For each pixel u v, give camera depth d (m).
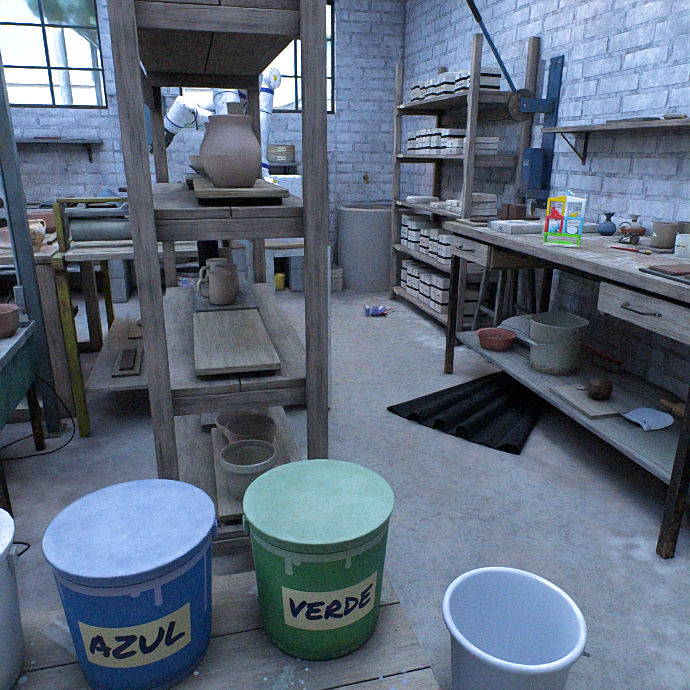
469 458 2.464
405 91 5.526
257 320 1.755
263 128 3.467
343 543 0.981
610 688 1.408
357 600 1.048
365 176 5.695
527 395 3.093
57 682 1.031
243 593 1.241
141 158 1.133
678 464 1.768
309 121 1.189
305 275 1.314
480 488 2.244
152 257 1.194
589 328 3.171
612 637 1.557
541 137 3.475
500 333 3.173
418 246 4.649
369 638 1.128
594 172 3.046
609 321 3.013
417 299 4.619
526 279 3.740
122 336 3.325
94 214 2.487
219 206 1.278
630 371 2.892
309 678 1.042
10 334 2.269
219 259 2.186
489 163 3.599
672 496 1.800
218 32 1.147
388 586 1.263
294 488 1.127
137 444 2.567
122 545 0.962
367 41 5.379
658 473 1.902
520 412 2.881
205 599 1.040
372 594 1.078
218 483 1.641
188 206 1.275
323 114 1.191
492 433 2.649
